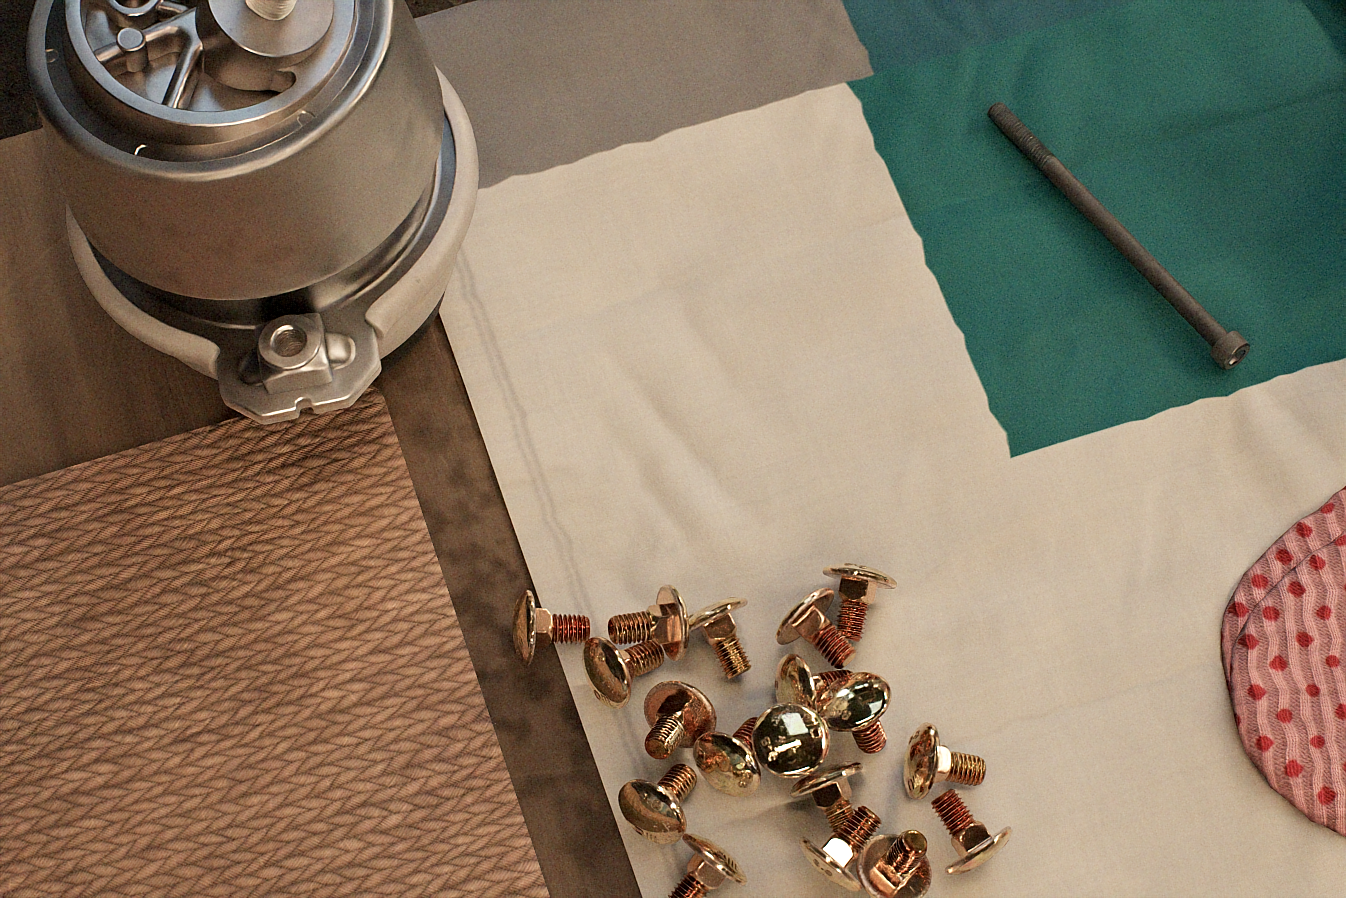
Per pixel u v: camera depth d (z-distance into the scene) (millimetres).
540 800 789
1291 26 899
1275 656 795
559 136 885
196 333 795
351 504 825
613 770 791
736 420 839
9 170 884
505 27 901
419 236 803
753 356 849
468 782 787
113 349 855
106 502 827
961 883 775
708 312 856
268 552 819
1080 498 826
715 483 830
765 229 868
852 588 801
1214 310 853
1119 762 790
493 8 905
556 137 885
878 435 836
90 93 739
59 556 820
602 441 837
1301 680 791
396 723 795
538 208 873
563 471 833
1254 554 817
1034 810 784
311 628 808
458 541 825
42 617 811
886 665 804
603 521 825
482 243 868
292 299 787
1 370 853
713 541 822
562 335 853
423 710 796
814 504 827
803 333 852
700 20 902
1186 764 789
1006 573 816
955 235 866
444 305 858
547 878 779
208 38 738
